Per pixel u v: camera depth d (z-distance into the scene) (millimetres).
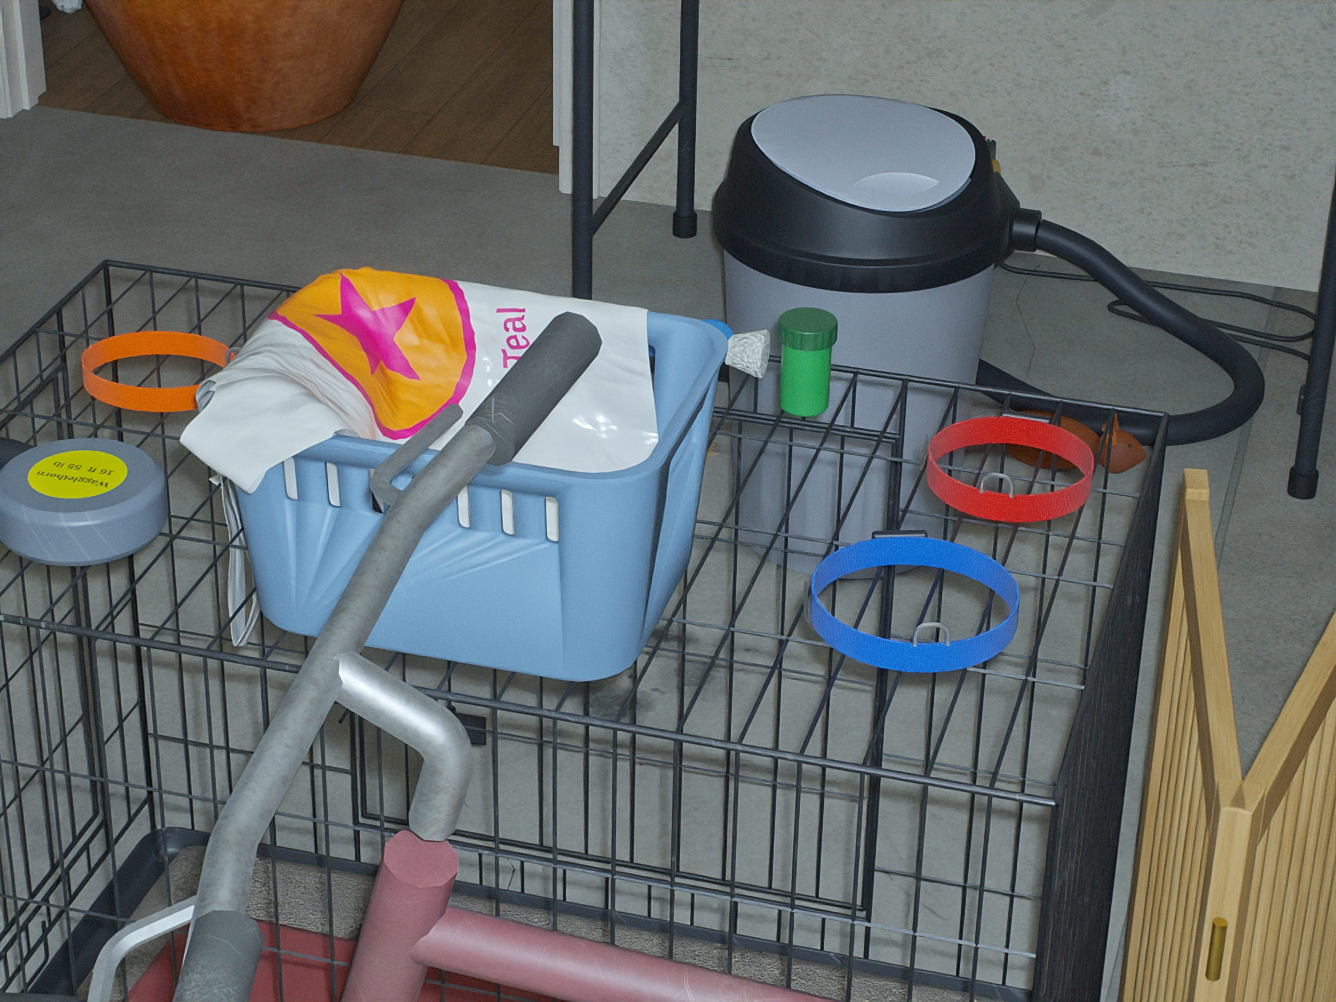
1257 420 3592
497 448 1486
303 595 1955
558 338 1528
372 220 4059
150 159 4230
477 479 1858
